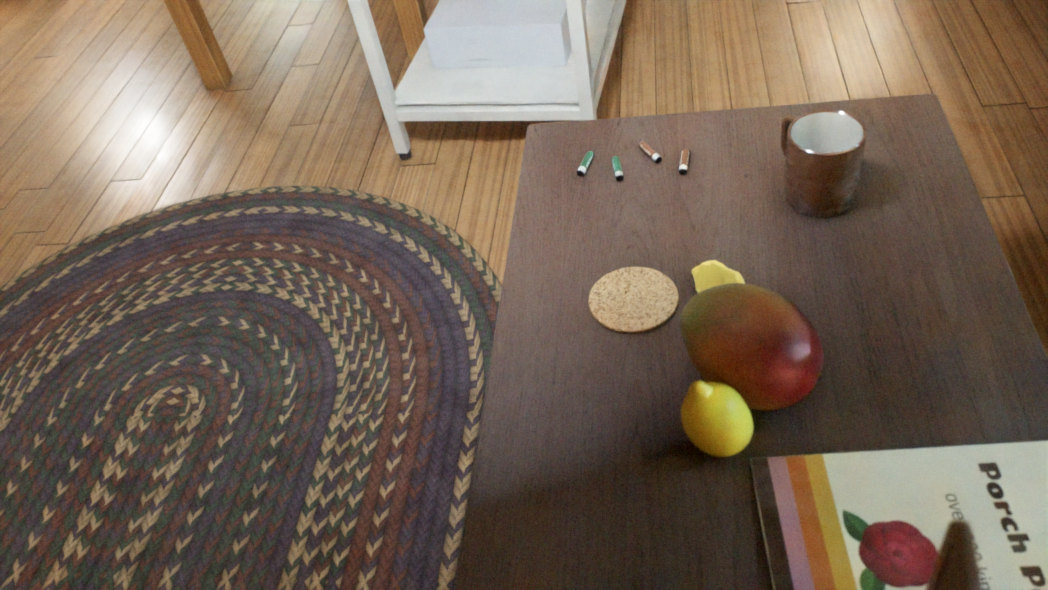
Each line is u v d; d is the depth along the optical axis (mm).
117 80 2474
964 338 848
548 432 850
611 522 770
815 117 989
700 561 731
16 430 1556
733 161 1097
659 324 918
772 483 765
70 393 1601
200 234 1882
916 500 732
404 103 1863
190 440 1473
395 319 1600
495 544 773
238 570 1281
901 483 746
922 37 1973
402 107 1876
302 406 1487
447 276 1658
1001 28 1946
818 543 720
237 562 1291
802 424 809
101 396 1582
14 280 1873
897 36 1992
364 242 1773
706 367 807
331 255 1760
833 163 937
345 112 2154
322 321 1627
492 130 1995
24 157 2251
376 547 1270
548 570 747
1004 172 1619
